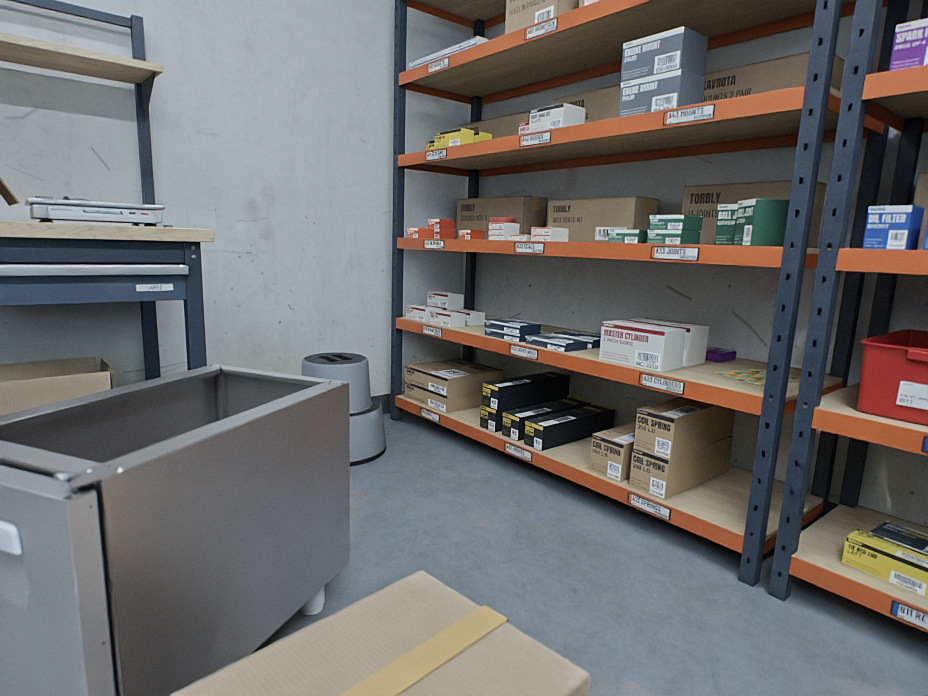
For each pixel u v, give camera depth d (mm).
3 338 1955
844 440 1812
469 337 2369
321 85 2504
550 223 2389
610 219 2162
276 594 1156
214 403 1489
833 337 1809
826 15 1295
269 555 1122
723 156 2019
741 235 1550
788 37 1826
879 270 1264
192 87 2190
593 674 1214
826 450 1796
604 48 2124
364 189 2717
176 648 922
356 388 2313
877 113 1429
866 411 1351
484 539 1754
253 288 2463
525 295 2824
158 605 880
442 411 2618
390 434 2677
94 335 2122
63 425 1122
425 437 2652
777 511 1714
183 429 1402
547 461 2095
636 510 1982
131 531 822
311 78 2471
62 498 736
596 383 2541
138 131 2063
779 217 1481
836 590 1392
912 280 1641
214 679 738
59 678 799
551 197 2638
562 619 1390
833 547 1514
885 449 1730
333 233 2654
